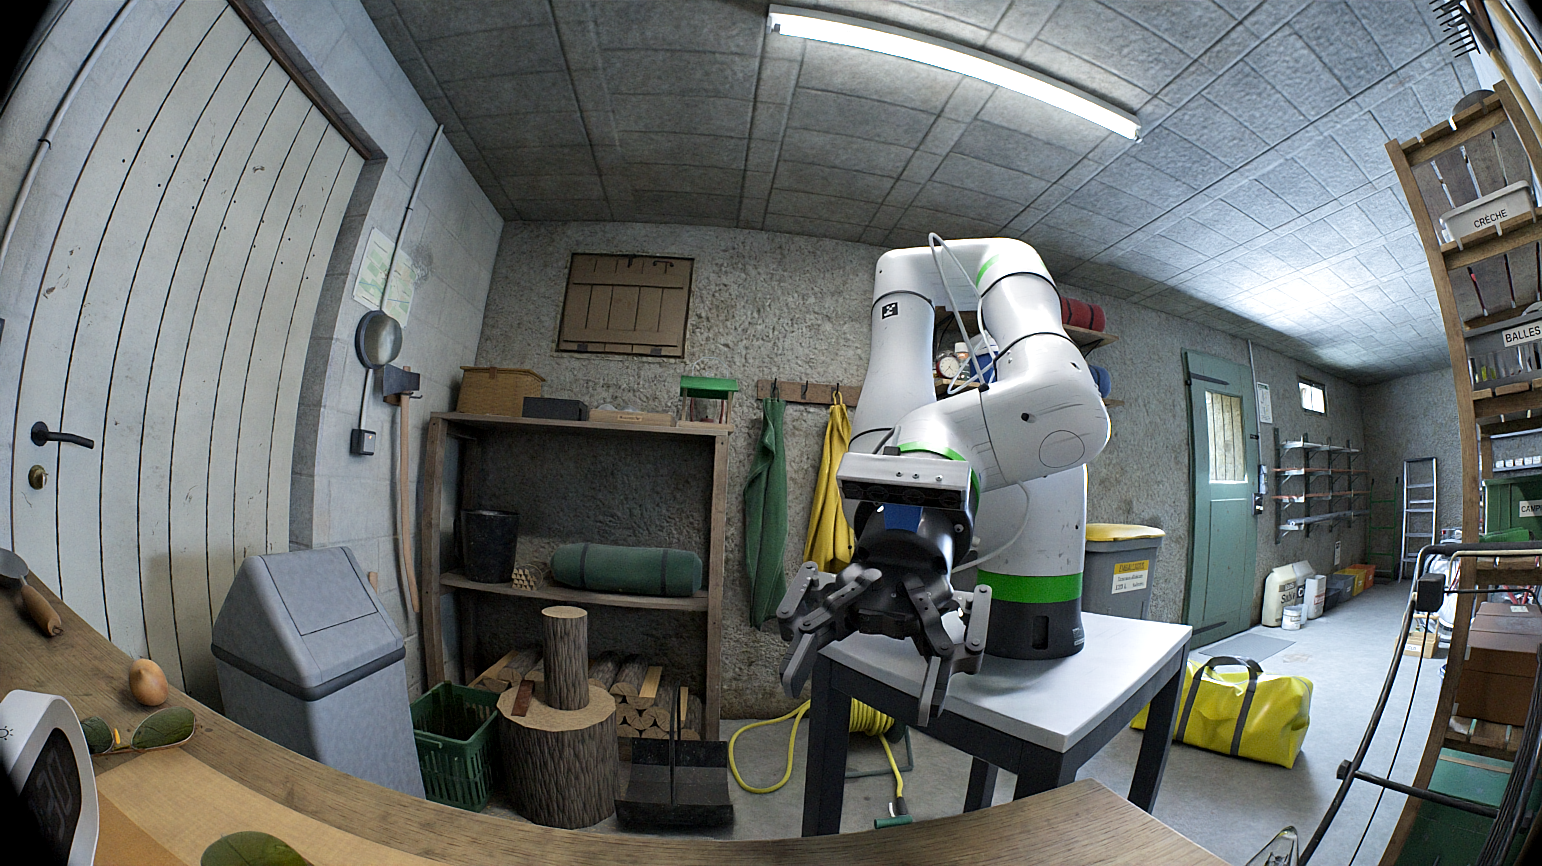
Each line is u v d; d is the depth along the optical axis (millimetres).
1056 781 284
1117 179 1514
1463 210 323
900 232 2193
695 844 227
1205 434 2577
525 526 1932
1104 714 326
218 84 415
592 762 1142
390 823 169
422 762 994
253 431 777
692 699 1882
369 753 664
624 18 1003
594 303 2095
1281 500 2674
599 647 1930
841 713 545
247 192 625
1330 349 2590
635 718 1577
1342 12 420
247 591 542
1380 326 1927
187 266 498
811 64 1205
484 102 1248
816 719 550
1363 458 3211
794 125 1494
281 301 836
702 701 1964
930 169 1682
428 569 1478
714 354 2157
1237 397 2708
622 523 2011
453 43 961
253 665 521
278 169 706
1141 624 549
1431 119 466
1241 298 2215
